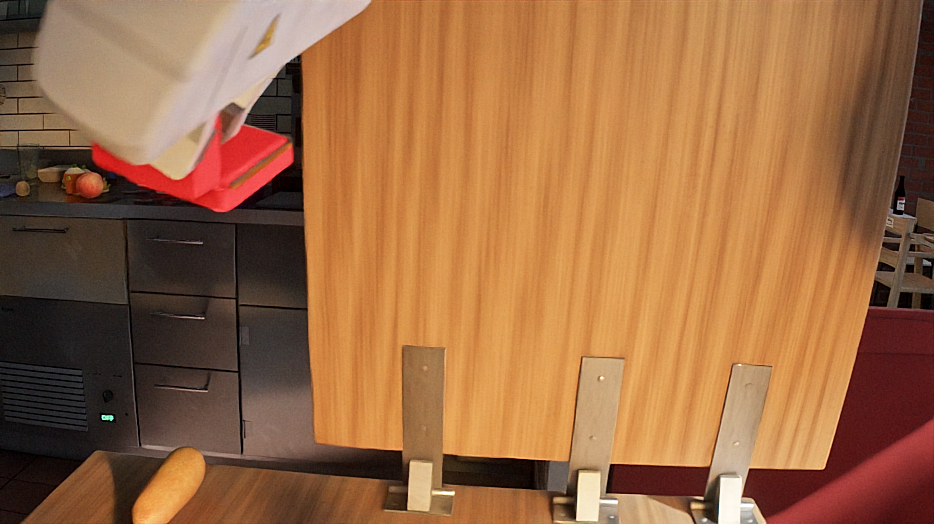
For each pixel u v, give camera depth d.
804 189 0.628
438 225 0.662
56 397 2.580
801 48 0.584
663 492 1.892
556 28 0.594
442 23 0.598
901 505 1.869
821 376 0.693
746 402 0.705
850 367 0.688
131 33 0.170
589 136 0.625
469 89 0.617
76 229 2.429
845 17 0.572
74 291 2.478
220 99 0.218
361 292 0.690
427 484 0.736
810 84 0.595
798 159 0.619
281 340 2.476
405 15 0.597
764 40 0.585
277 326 2.466
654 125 0.618
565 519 0.726
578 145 0.628
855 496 1.869
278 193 2.618
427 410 0.728
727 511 0.721
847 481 1.861
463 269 0.676
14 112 3.051
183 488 0.689
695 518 0.731
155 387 2.540
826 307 0.667
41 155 3.066
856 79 0.590
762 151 0.619
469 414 0.731
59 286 2.477
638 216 0.648
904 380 1.793
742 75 0.597
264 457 2.598
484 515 0.733
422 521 0.717
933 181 4.970
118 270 2.452
